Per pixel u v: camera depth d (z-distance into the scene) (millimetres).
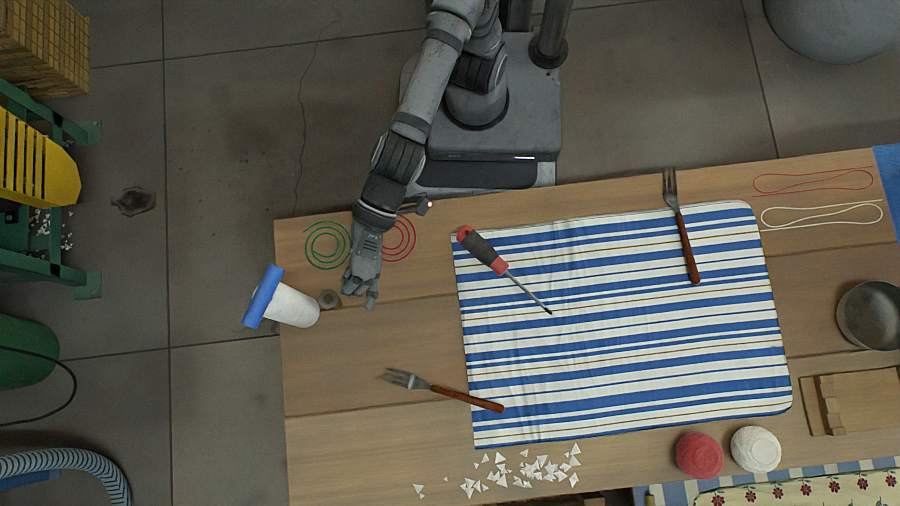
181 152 1826
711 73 1828
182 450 1650
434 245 1006
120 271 1756
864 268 978
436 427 947
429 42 822
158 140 1836
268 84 1863
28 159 1440
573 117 1812
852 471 1198
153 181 1809
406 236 1011
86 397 1686
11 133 1394
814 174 1012
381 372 967
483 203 1019
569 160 1785
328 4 1912
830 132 1780
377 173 827
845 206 1000
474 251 973
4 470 1325
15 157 1654
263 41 1893
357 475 936
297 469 941
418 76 819
